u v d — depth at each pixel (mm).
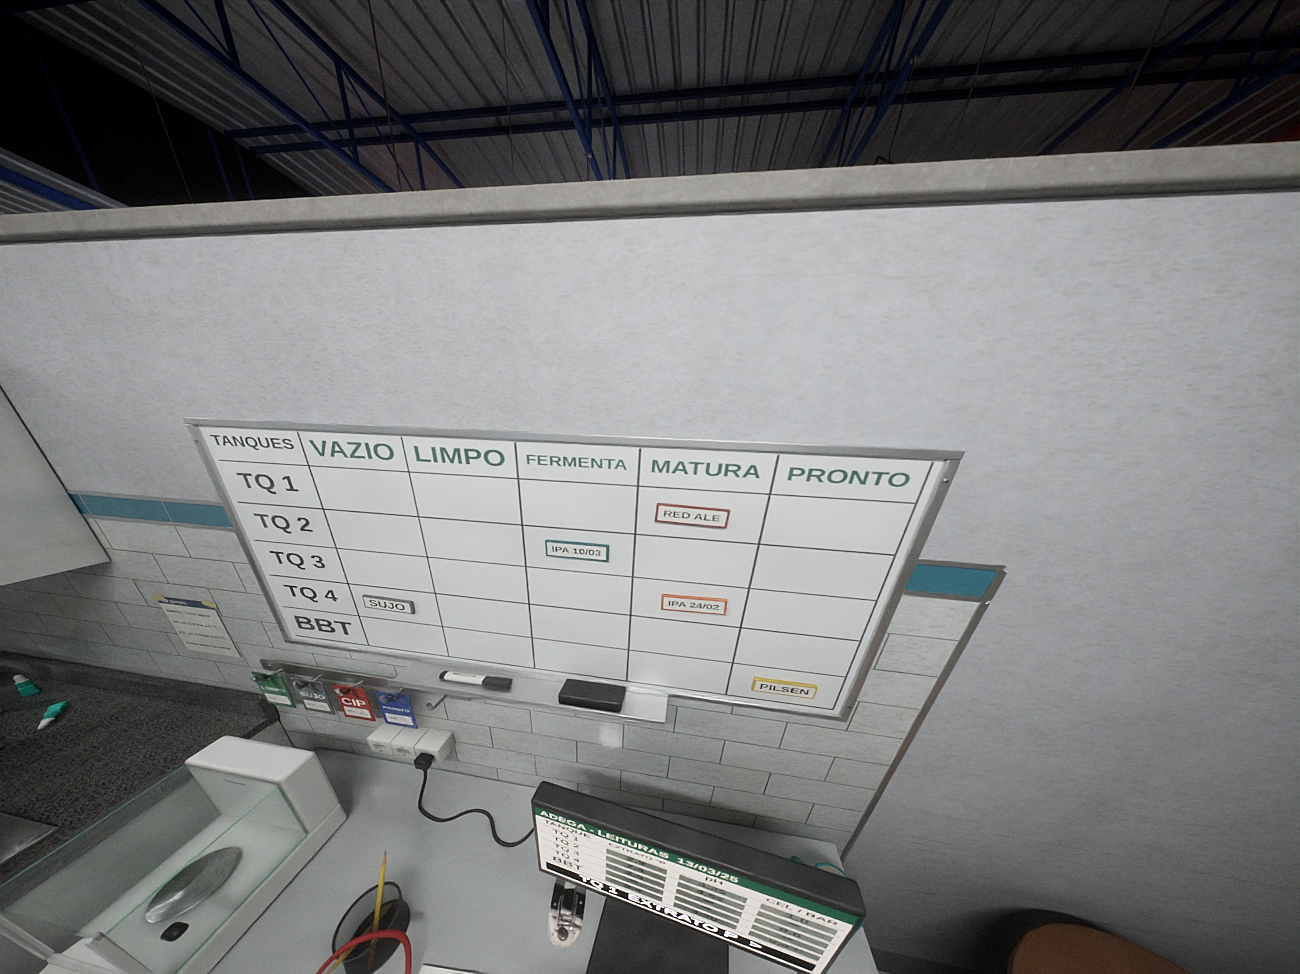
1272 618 388
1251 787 476
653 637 512
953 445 368
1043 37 2797
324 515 516
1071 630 428
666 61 3089
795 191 300
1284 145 251
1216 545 368
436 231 363
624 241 342
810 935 418
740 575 450
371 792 713
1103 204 284
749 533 426
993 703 486
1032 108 3393
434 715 693
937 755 538
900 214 305
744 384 376
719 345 365
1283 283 286
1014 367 335
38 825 541
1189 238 284
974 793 557
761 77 3208
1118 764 494
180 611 682
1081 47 2866
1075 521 379
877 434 375
